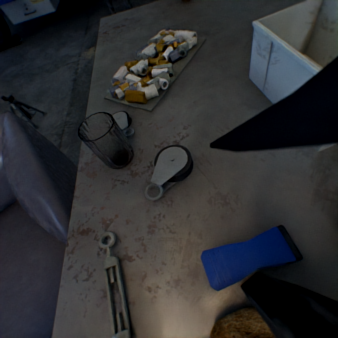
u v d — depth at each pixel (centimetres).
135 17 77.2
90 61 237.6
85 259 34.2
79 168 44.7
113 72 61.2
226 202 34.2
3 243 78.5
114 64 63.3
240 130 5.3
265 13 60.7
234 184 35.6
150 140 44.6
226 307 27.1
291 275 27.4
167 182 38.2
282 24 40.2
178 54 55.0
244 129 5.1
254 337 18.8
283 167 35.3
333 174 33.0
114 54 66.4
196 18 67.5
